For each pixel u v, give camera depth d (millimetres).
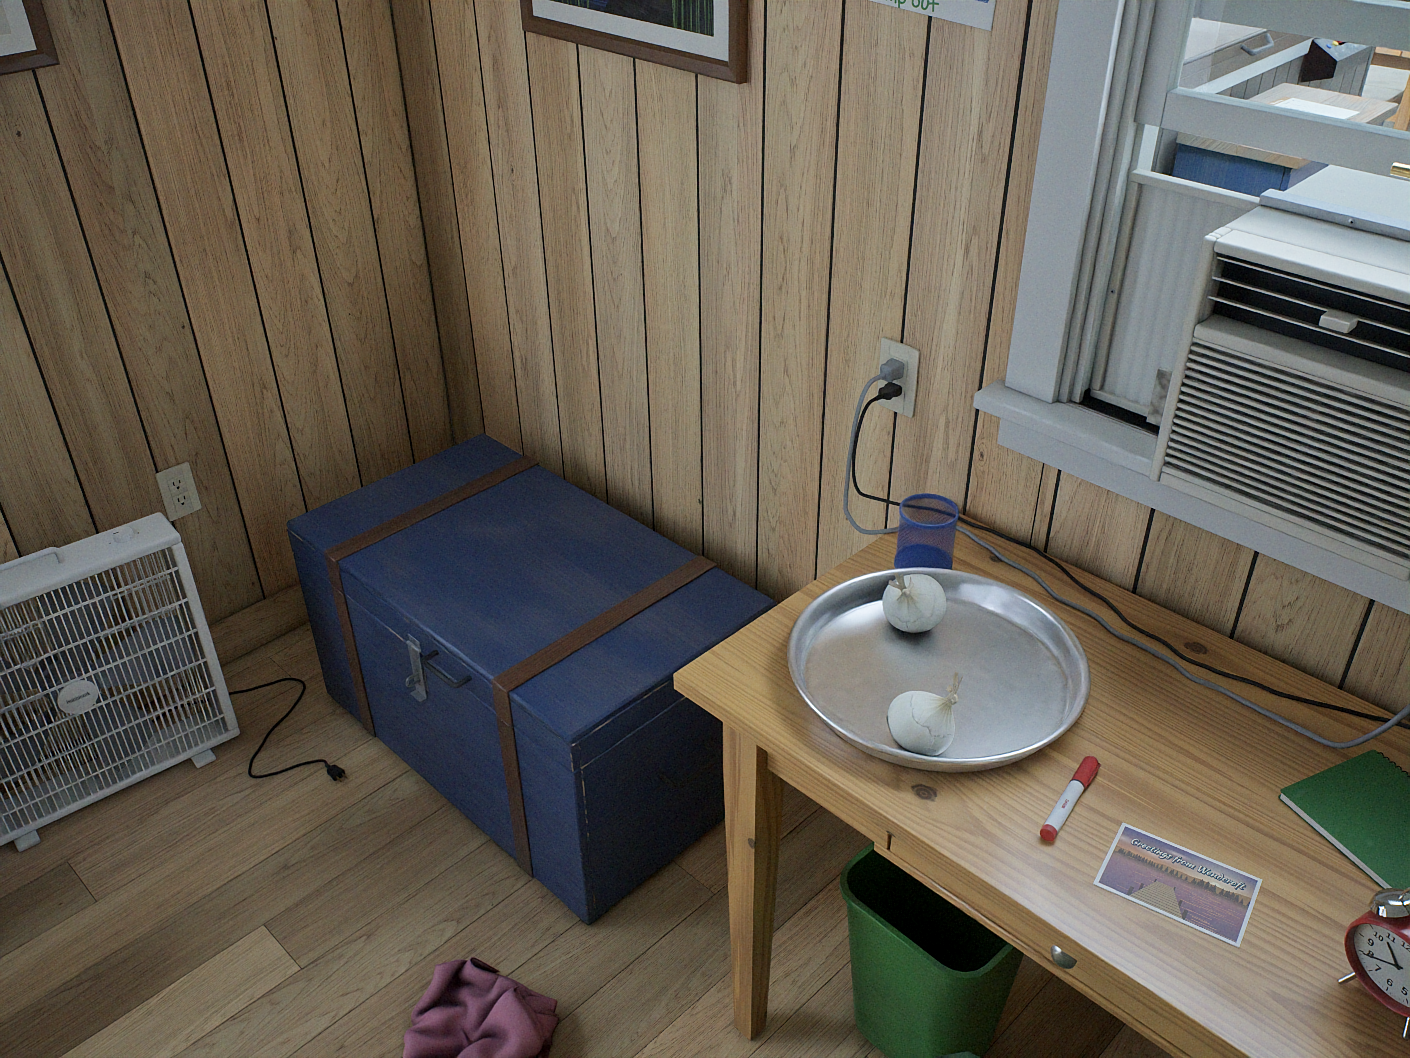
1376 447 1305
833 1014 2022
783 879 2250
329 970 2105
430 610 2172
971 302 1730
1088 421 1645
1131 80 1449
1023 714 1514
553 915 2192
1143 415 1650
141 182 2230
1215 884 1299
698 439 2304
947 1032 1795
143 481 2462
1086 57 1447
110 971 2109
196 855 2316
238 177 2354
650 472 2462
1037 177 1558
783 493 2193
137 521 2309
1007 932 1417
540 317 2512
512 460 2586
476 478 2530
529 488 2495
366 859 2302
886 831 1397
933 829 1367
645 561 2284
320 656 2595
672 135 2020
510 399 2729
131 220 2244
